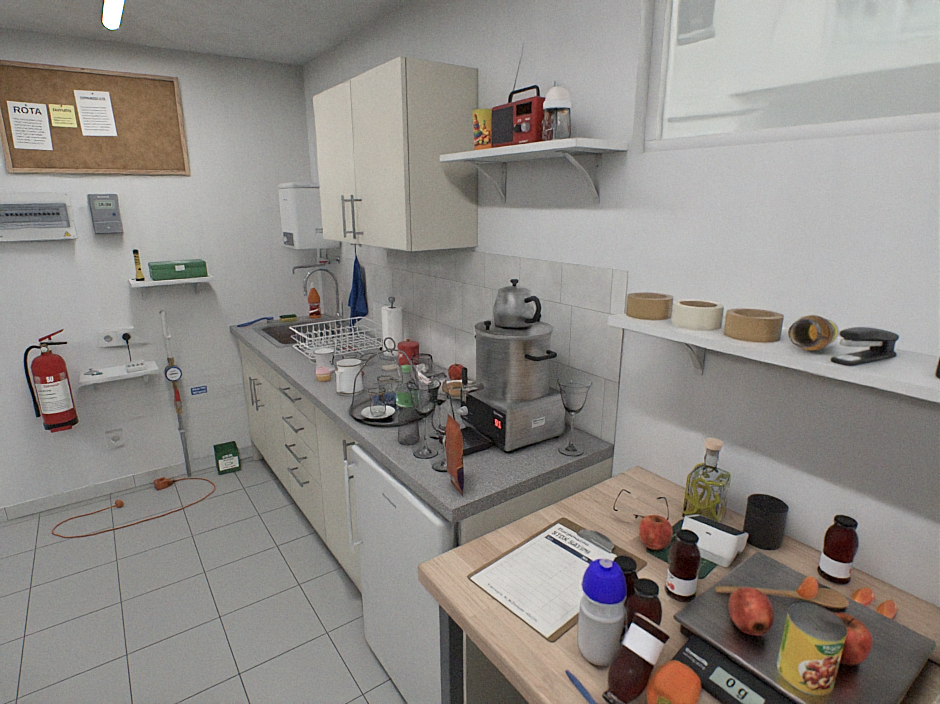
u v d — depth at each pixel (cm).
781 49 112.7
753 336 103.0
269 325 314.3
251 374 305.7
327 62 285.3
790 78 112.2
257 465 335.9
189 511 285.9
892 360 91.1
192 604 219.4
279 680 184.2
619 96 139.6
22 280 260.4
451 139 184.1
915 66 95.1
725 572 109.1
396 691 180.1
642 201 139.1
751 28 116.9
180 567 241.8
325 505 226.2
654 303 121.5
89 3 209.6
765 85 116.5
